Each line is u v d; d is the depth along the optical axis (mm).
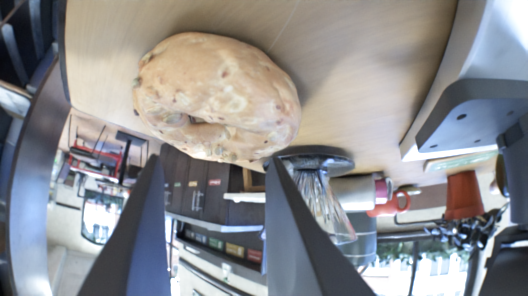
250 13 52
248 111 61
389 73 69
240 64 53
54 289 1349
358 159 202
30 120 224
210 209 1141
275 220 61
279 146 98
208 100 59
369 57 63
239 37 63
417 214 756
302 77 83
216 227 1011
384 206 340
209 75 51
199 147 113
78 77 73
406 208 315
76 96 91
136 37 57
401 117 103
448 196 274
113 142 2466
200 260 1905
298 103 80
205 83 52
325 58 69
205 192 1226
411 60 57
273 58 73
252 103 59
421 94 76
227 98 57
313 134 146
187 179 1448
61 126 519
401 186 413
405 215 806
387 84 76
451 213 247
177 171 1634
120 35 54
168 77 51
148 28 54
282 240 55
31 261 213
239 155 113
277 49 68
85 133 2098
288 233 51
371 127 123
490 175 453
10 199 149
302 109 111
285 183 57
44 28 305
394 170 247
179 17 52
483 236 164
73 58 58
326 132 140
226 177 1107
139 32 55
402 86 75
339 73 77
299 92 95
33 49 300
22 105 236
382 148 162
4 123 245
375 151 172
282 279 54
